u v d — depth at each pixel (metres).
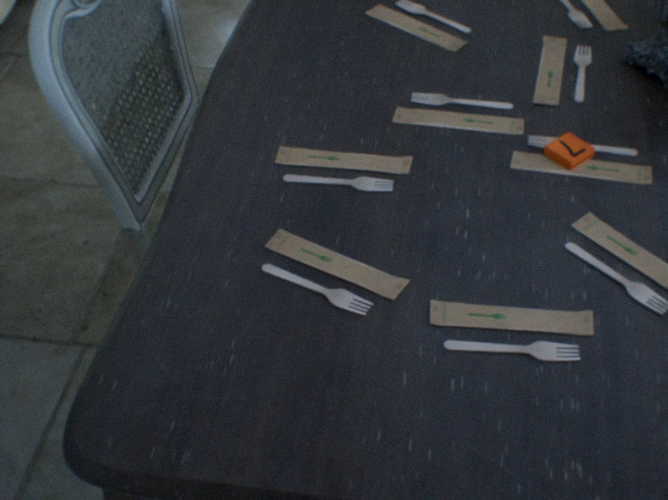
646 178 1.144
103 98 1.316
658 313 0.990
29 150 2.422
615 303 1.002
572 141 1.177
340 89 1.298
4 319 2.003
